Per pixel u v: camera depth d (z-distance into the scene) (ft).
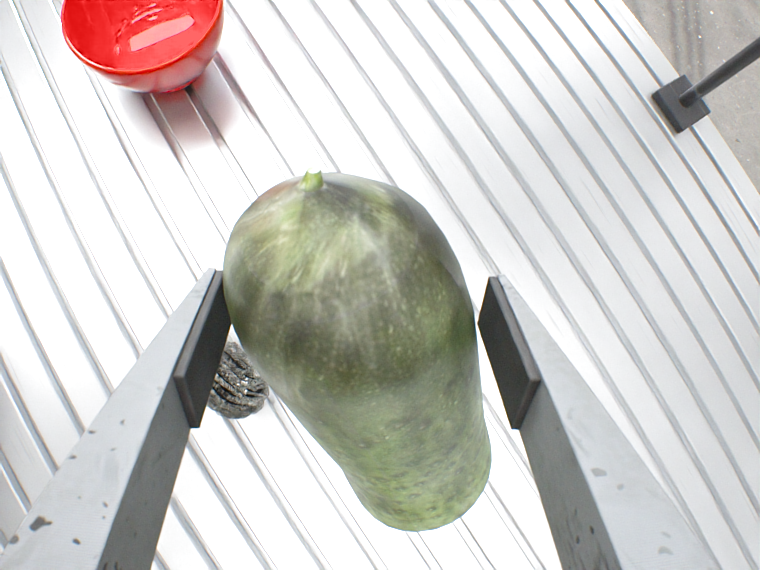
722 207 1.666
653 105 1.705
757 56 1.325
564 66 1.680
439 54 1.620
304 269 0.241
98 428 0.207
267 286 0.246
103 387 1.301
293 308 0.240
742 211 1.677
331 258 0.241
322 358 0.243
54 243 1.344
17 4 1.502
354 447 0.330
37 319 1.299
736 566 1.428
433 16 1.647
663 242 1.603
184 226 1.404
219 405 1.131
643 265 1.576
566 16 1.727
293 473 1.319
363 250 0.244
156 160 1.428
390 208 0.266
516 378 0.278
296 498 1.308
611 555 0.175
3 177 1.369
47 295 1.315
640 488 0.197
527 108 1.625
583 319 1.512
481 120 1.604
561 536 0.220
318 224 0.247
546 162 1.630
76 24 1.232
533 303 1.499
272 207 0.265
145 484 0.204
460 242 1.504
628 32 1.756
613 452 0.214
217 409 1.103
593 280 1.541
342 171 1.497
